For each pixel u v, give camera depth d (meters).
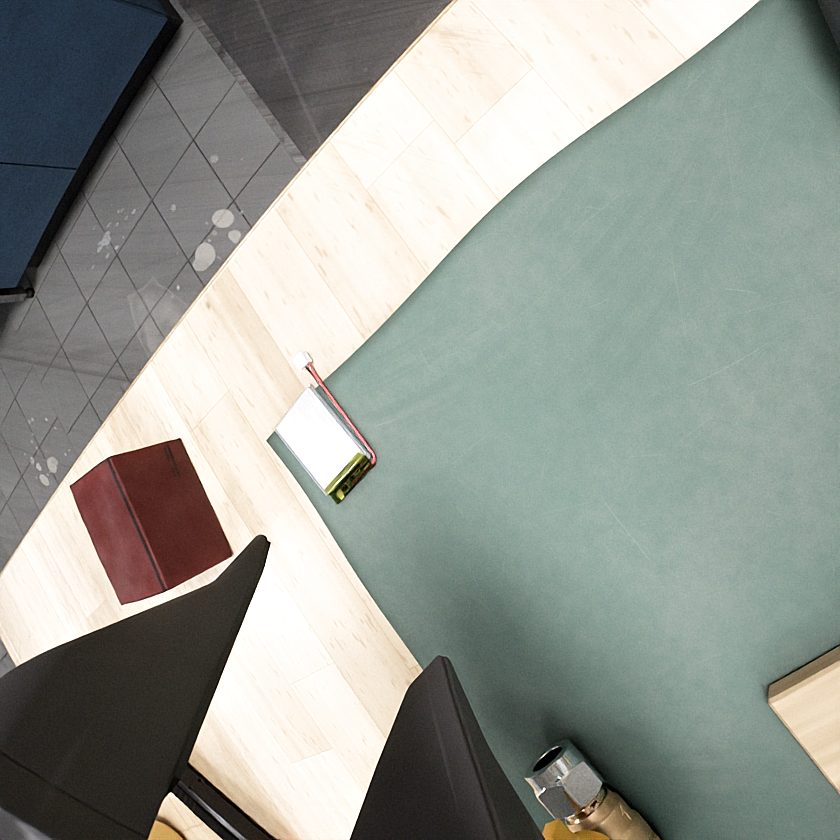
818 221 0.194
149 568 0.324
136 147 1.538
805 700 0.211
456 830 0.098
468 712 0.122
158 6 1.288
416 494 0.293
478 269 0.256
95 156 1.607
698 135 0.206
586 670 0.268
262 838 0.404
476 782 0.103
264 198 1.368
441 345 0.271
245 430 0.340
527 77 0.233
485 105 0.244
